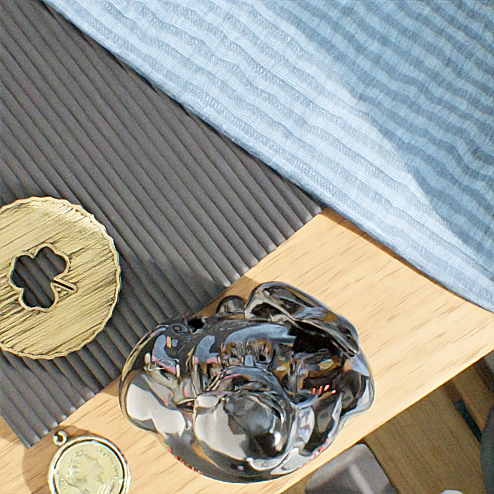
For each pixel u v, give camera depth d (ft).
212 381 1.077
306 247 1.502
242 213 1.490
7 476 1.497
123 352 1.488
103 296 1.477
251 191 1.491
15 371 1.487
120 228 1.490
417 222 1.485
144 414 1.147
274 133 1.477
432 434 2.580
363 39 1.474
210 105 1.477
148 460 1.498
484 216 1.487
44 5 1.493
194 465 1.125
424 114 1.478
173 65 1.478
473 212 1.488
